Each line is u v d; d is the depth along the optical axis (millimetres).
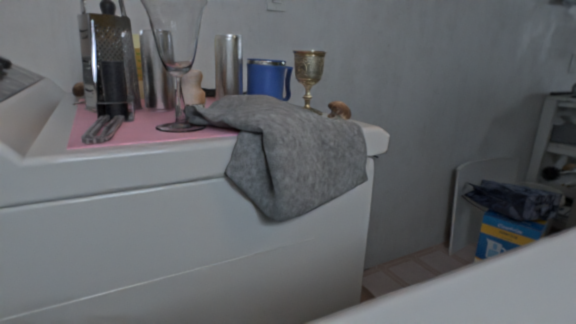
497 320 93
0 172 343
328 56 1309
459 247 1943
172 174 428
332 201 572
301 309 602
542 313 97
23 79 684
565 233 153
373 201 1643
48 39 888
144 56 611
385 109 1524
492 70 1823
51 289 396
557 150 2138
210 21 1069
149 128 501
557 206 1658
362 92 1435
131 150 401
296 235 554
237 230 497
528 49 1932
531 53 1956
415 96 1594
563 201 2005
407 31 1467
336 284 631
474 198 1799
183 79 578
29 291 386
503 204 1646
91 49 586
